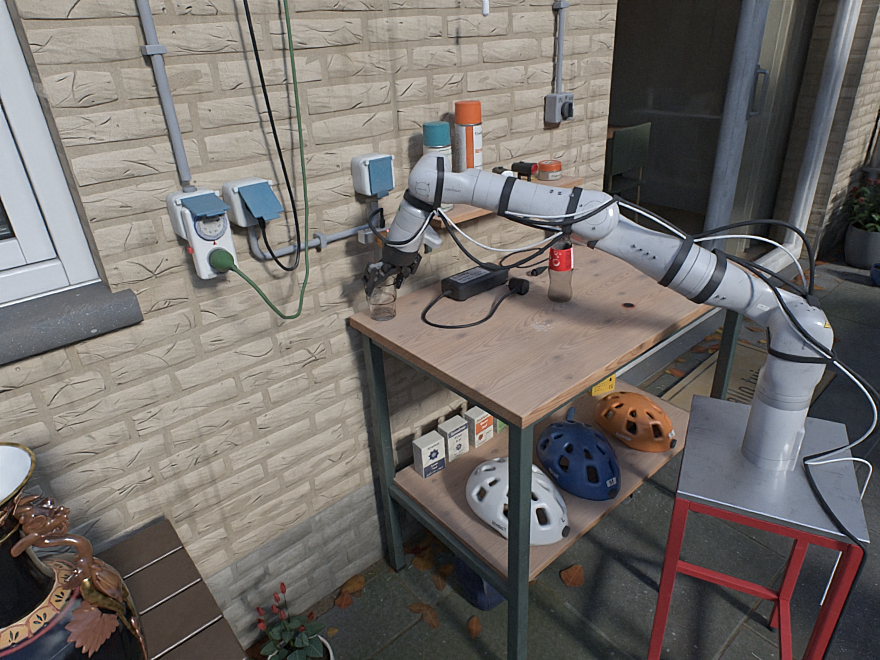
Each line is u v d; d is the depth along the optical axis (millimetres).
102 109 948
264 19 1069
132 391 1124
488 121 1509
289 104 1148
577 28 1618
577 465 1482
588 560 1749
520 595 1239
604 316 1315
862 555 961
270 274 1239
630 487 1518
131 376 1113
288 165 1189
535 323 1300
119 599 685
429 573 1734
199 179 1081
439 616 1606
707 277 1013
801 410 1054
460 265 1613
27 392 1007
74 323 983
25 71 933
